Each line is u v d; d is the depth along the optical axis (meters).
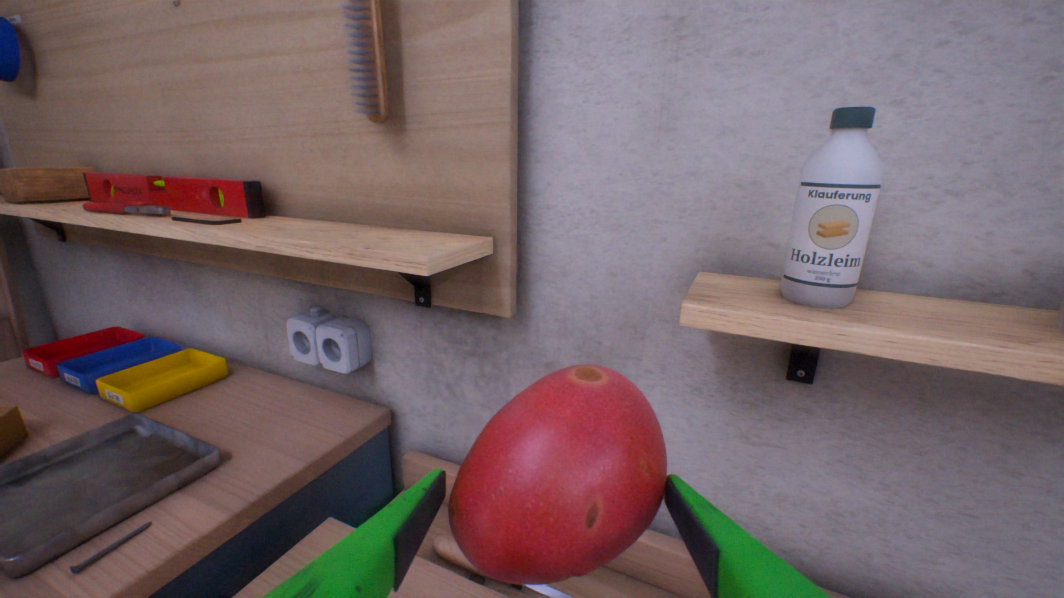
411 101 0.552
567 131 0.522
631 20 0.465
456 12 0.499
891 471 0.472
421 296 0.620
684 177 0.482
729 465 0.545
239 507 0.536
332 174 0.636
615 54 0.480
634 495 0.148
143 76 0.755
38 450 0.631
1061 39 0.345
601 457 0.147
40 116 0.927
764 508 0.540
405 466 0.730
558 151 0.533
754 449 0.527
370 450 0.736
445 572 0.527
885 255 0.427
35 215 0.765
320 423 0.706
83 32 0.793
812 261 0.364
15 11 0.866
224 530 0.520
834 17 0.398
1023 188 0.376
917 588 0.492
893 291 0.431
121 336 0.986
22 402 0.750
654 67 0.467
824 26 0.402
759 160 0.450
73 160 0.918
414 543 0.135
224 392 0.792
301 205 0.678
